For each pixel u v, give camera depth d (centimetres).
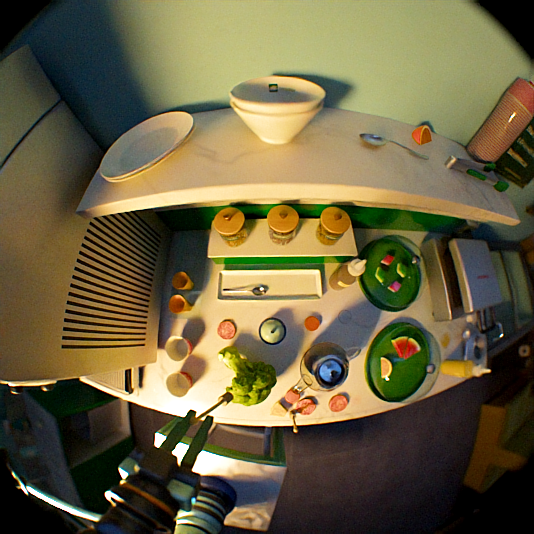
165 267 56.9
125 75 16.8
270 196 20.7
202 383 47.4
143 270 45.0
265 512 27.0
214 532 14.1
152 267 49.5
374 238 62.0
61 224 20.1
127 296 38.0
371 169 19.6
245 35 14.7
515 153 16.0
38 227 15.6
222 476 33.9
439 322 48.9
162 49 14.7
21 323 11.7
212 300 56.6
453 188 18.7
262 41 15.7
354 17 10.2
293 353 50.0
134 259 41.3
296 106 14.4
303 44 15.8
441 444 76.9
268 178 19.2
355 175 19.1
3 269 9.7
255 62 18.9
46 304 16.8
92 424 66.6
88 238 26.5
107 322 30.5
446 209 19.5
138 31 10.6
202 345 51.7
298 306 54.9
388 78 18.1
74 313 22.4
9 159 8.2
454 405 91.3
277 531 57.3
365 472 81.7
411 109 22.1
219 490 28.8
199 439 16.5
